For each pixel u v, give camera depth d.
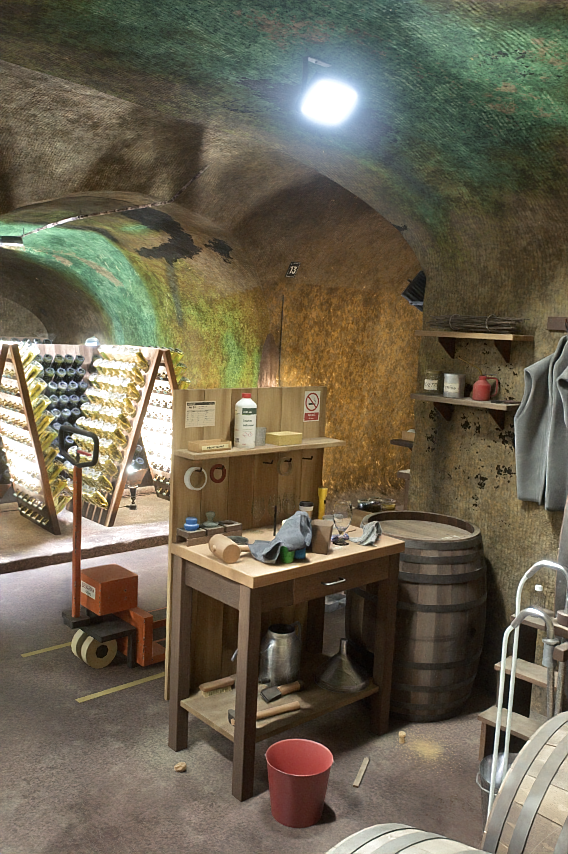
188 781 3.029
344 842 1.320
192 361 7.770
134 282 7.880
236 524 3.268
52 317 9.825
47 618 4.587
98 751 3.208
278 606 2.921
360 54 2.633
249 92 3.101
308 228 6.523
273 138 3.630
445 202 3.683
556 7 2.163
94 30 2.717
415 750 3.331
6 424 6.194
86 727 3.391
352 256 7.106
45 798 2.881
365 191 3.906
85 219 6.657
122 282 8.020
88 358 7.738
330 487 7.638
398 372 8.126
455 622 3.475
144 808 2.849
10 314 9.755
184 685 3.209
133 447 6.389
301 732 3.434
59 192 5.094
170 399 6.681
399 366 8.126
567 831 1.518
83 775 3.035
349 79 2.812
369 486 7.982
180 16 2.510
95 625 3.928
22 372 5.693
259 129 3.549
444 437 4.037
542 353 3.607
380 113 3.114
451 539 3.484
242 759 2.889
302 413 3.555
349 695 3.318
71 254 7.866
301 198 6.100
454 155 3.303
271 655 3.336
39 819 2.760
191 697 3.235
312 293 7.150
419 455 4.170
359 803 2.941
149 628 3.900
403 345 8.124
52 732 3.338
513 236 3.599
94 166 5.017
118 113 4.452
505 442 3.771
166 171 5.294
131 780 3.018
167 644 3.220
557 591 2.357
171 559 3.168
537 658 3.707
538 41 2.337
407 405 8.287
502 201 3.476
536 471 3.617
